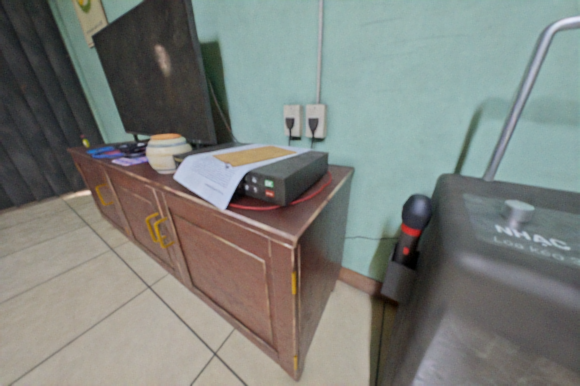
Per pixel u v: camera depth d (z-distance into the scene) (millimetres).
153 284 873
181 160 538
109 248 1106
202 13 790
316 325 584
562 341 158
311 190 472
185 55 678
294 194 403
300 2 578
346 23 533
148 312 752
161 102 868
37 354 627
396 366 318
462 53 434
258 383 553
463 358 214
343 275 851
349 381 554
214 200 402
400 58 496
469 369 214
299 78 660
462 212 258
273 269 370
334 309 753
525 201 285
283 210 381
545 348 166
